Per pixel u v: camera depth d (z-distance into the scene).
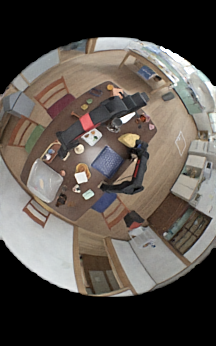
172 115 1.790
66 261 0.553
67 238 1.107
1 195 0.405
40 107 0.942
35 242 0.480
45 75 0.603
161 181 2.070
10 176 0.861
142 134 0.821
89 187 0.785
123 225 2.055
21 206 0.775
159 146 1.819
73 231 1.408
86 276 0.844
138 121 0.723
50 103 0.998
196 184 1.467
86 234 1.806
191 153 2.131
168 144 1.902
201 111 1.284
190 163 2.027
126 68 1.116
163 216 1.910
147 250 1.560
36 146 0.563
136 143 0.642
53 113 0.743
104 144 0.743
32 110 0.885
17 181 1.022
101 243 2.063
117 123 0.693
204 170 1.483
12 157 0.919
